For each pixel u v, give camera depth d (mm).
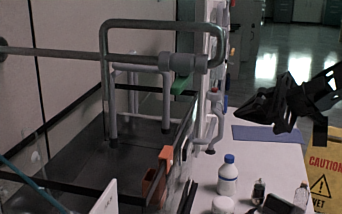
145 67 938
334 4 8369
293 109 603
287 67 5049
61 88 905
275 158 1255
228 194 1043
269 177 1142
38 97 807
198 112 1197
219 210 914
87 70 1042
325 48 6217
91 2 1021
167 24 543
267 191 1071
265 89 646
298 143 1359
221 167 1041
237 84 4334
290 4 8654
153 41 1707
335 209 1819
